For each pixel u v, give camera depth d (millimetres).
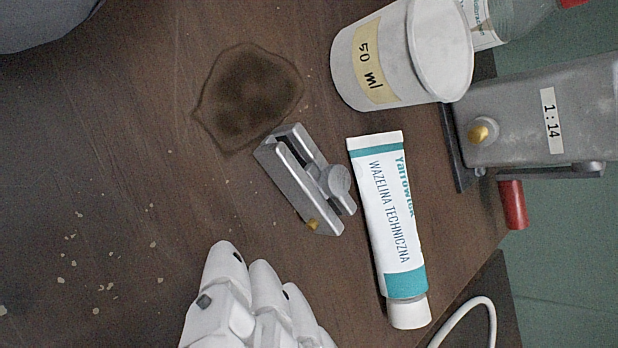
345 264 230
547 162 272
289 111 206
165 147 161
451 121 311
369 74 206
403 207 238
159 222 158
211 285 97
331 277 222
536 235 421
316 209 191
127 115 152
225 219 178
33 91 132
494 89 279
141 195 154
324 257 219
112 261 146
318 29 223
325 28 227
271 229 195
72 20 125
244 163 186
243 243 184
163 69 162
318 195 189
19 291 127
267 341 98
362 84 213
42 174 133
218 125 177
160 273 158
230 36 184
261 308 111
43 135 133
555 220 401
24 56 131
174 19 166
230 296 88
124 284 149
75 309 137
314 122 218
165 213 160
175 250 162
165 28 163
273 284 121
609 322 399
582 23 329
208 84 176
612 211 362
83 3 115
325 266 219
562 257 409
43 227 132
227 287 90
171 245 161
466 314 386
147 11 159
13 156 128
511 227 326
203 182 172
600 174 269
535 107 264
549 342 454
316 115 219
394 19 190
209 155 174
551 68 272
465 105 298
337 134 230
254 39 193
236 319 87
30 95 131
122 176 150
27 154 130
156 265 157
